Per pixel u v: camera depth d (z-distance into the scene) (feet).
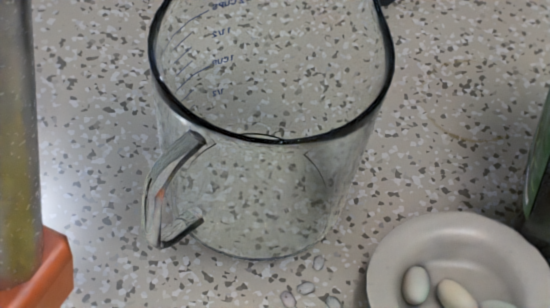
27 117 1.446
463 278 2.468
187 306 2.409
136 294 2.414
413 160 2.623
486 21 2.835
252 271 2.459
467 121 2.685
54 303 1.677
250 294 2.432
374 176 2.595
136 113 2.635
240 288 2.437
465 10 2.848
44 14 2.755
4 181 1.481
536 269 2.436
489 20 2.837
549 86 2.751
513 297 2.441
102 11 2.771
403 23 2.815
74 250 2.455
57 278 1.653
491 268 2.472
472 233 2.474
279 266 2.469
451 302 2.404
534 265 2.441
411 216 2.551
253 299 2.427
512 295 2.444
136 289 2.420
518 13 2.854
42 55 2.696
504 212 2.572
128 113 2.633
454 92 2.724
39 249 1.616
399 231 2.456
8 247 1.561
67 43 2.718
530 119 2.700
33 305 1.626
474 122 2.685
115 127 2.613
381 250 2.431
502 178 2.615
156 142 2.600
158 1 2.797
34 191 1.538
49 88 2.652
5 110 1.409
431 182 2.597
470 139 2.661
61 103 2.634
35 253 1.610
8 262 1.579
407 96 2.709
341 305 2.432
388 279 2.407
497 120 2.693
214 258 2.468
